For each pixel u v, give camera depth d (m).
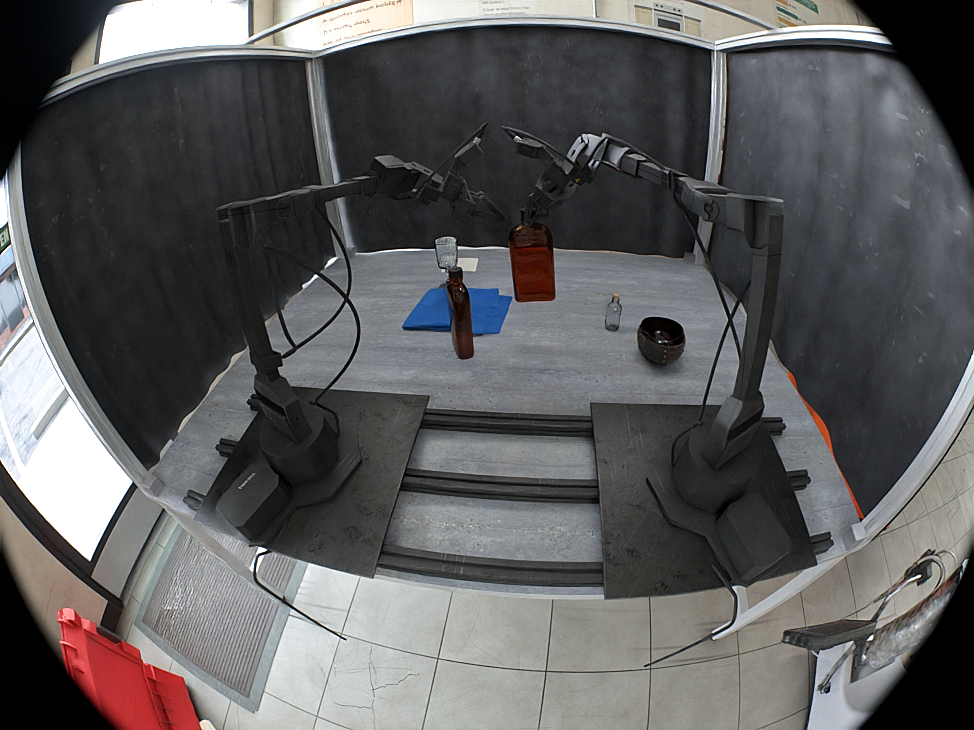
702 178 1.162
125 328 0.545
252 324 0.438
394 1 1.299
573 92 1.045
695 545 0.450
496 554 0.511
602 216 1.333
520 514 0.564
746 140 0.860
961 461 0.832
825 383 0.626
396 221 1.444
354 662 0.872
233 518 0.451
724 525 0.431
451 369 0.861
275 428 0.565
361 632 0.960
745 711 0.575
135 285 0.558
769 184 0.797
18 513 0.346
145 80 0.380
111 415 0.506
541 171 1.259
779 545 0.369
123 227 0.489
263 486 0.503
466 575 0.461
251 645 0.852
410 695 0.796
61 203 0.290
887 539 0.834
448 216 1.414
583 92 1.041
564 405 0.752
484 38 0.946
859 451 0.470
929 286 0.265
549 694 0.791
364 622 0.989
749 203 0.311
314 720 0.680
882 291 0.420
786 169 0.687
